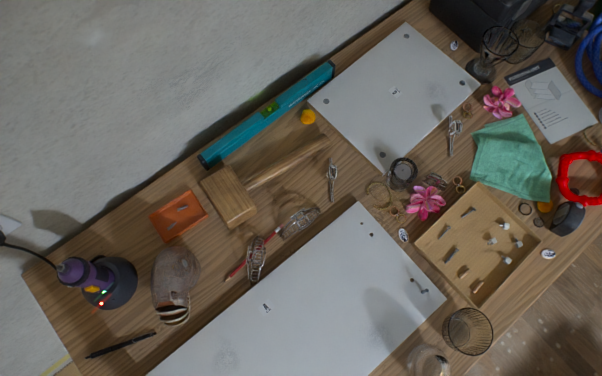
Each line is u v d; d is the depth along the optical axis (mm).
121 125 776
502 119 1037
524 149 984
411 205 943
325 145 976
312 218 924
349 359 825
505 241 928
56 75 605
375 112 1013
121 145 820
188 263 822
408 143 988
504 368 1553
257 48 880
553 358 1570
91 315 857
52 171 746
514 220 944
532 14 1150
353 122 1002
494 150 994
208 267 896
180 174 966
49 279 879
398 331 845
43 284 875
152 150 902
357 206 932
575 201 950
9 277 901
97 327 850
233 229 926
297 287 870
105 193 904
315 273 880
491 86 1068
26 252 874
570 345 1587
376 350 832
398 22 1128
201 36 742
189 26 705
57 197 808
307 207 947
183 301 780
